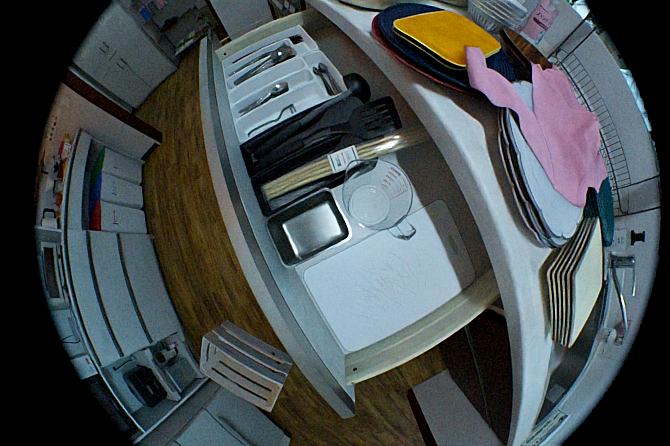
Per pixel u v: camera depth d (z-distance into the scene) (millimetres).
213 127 241
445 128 188
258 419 707
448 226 352
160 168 1069
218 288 970
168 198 1038
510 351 199
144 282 732
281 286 254
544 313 154
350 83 322
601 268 97
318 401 875
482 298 277
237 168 287
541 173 148
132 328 458
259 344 881
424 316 331
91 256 341
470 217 362
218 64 341
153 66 908
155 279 847
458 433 371
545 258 165
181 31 963
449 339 572
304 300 308
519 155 133
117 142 678
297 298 285
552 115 137
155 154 1087
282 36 399
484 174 176
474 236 357
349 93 330
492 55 176
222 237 1008
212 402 540
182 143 1091
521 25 160
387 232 351
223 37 1261
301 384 895
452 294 336
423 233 351
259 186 356
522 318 156
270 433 663
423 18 163
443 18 169
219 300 960
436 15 166
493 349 261
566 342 94
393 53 172
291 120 347
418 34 163
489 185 175
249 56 372
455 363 600
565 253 134
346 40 423
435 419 542
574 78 165
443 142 204
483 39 166
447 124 184
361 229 360
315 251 329
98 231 457
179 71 1217
